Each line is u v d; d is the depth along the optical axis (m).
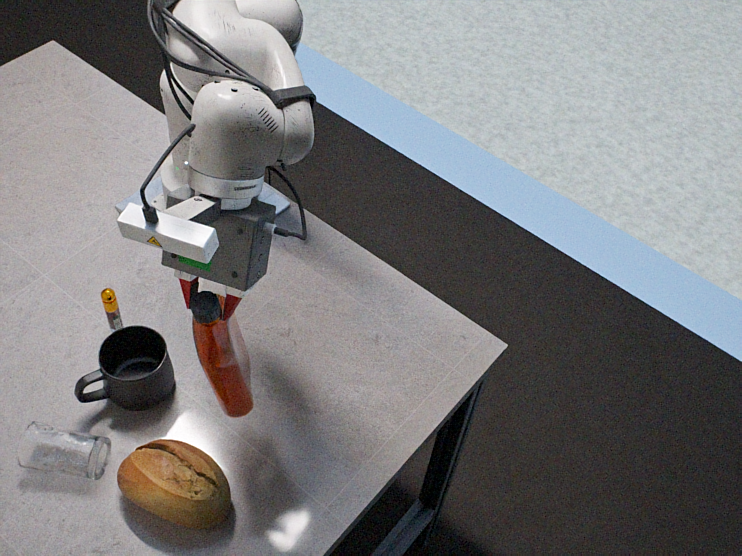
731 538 1.920
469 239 2.447
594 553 1.869
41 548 1.014
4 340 1.197
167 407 1.151
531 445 2.029
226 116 0.790
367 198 2.518
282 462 1.114
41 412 1.130
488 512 1.909
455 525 1.883
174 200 0.853
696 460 2.043
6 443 1.097
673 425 2.101
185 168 0.862
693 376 2.202
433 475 1.576
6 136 1.462
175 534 1.039
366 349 1.241
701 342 2.277
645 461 2.029
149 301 1.263
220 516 1.027
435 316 1.292
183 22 0.849
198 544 1.034
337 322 1.268
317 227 1.389
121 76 2.781
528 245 2.452
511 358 2.189
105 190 1.401
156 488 0.997
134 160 1.452
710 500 1.977
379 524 1.869
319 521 1.066
